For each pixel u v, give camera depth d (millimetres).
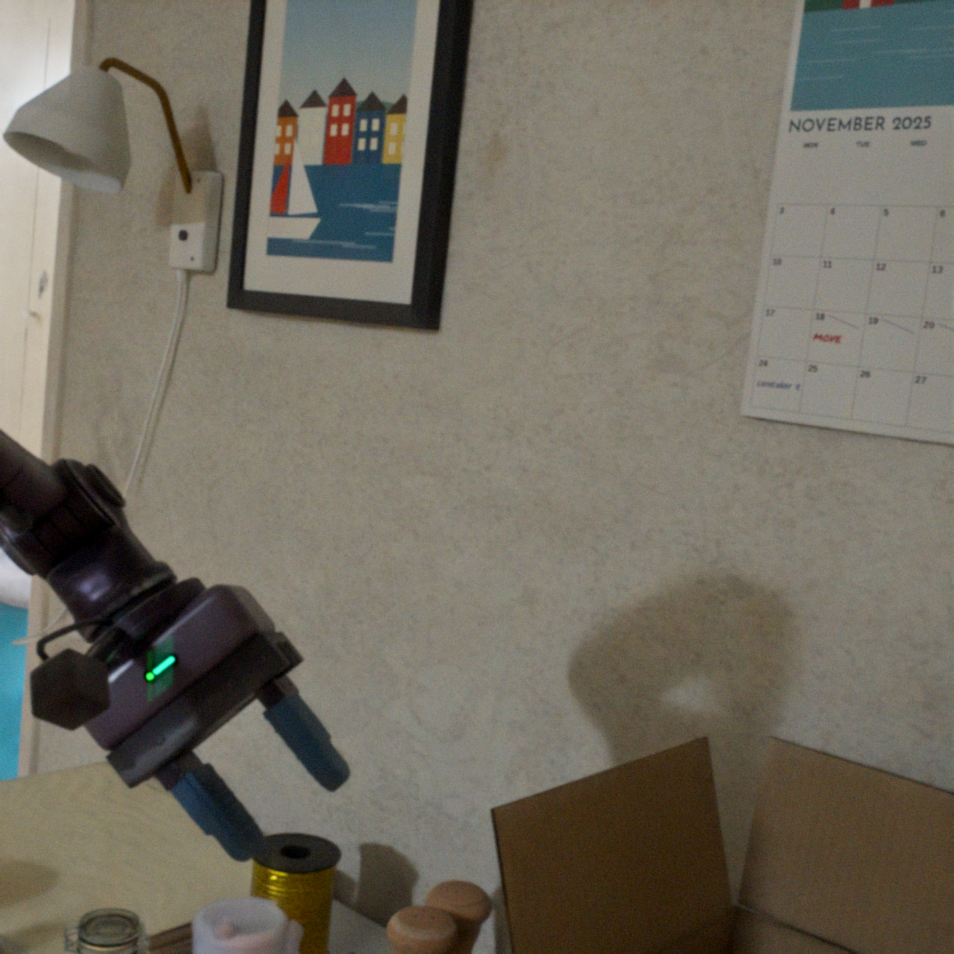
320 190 1224
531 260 1072
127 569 593
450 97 1107
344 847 1237
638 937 773
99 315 1518
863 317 866
